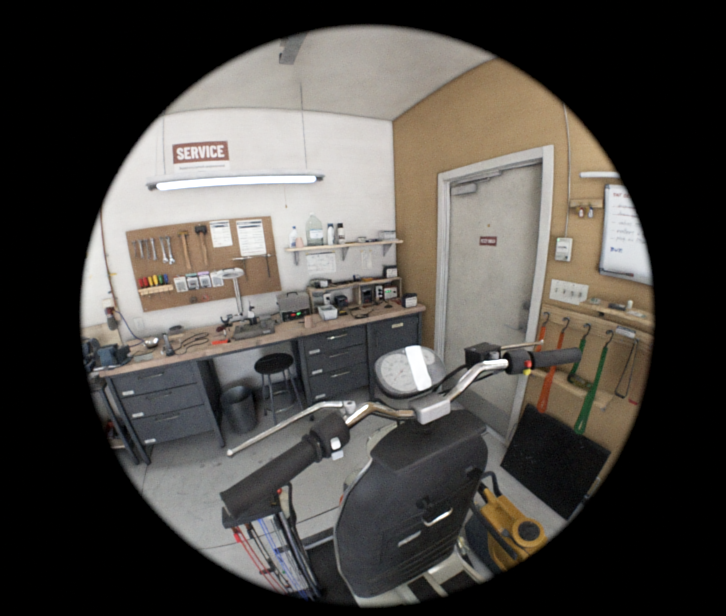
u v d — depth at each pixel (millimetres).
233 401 2268
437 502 513
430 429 495
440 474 462
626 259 976
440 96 1797
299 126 2109
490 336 1921
